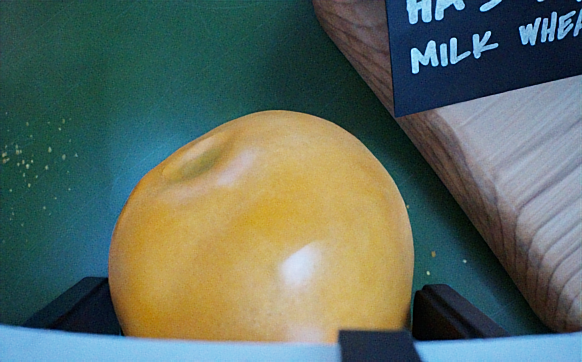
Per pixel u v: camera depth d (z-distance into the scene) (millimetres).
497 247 208
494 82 190
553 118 193
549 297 192
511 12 163
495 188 194
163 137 250
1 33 271
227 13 255
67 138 256
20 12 272
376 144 239
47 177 255
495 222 200
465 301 100
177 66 255
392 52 171
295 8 252
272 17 252
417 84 186
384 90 218
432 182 234
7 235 254
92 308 95
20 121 261
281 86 247
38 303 247
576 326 189
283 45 250
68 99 259
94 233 248
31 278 249
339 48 233
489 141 195
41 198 254
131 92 256
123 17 262
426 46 171
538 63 185
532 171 191
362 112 241
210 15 256
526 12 163
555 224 188
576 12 165
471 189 203
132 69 257
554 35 173
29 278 249
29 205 254
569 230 187
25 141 259
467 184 204
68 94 260
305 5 251
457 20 163
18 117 262
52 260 249
